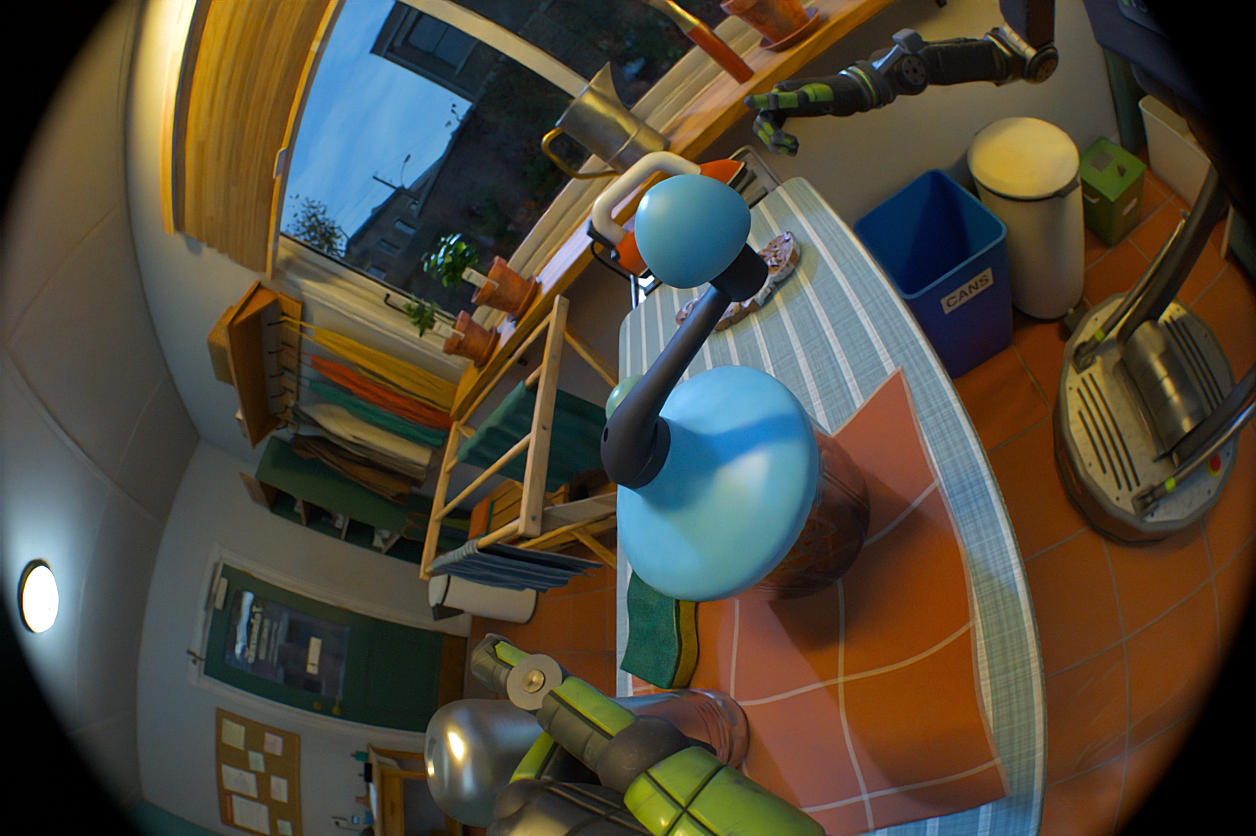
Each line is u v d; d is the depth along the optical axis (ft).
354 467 5.684
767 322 1.265
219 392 4.651
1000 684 0.377
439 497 3.383
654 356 1.729
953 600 0.537
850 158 2.405
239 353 3.203
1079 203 1.263
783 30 1.381
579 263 2.592
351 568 7.804
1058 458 1.734
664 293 1.880
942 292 2.100
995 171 1.607
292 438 5.124
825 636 0.719
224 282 2.971
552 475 3.433
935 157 2.224
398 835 3.749
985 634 0.453
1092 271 1.804
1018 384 2.381
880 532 0.728
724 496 0.569
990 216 1.755
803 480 0.524
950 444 0.669
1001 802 0.221
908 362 0.816
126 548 2.888
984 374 2.694
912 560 0.644
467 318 3.315
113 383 2.378
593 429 2.891
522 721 0.507
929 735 0.428
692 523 0.591
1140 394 0.974
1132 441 1.029
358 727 5.763
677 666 0.896
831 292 1.087
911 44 0.704
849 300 1.023
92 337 1.694
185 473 5.461
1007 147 1.491
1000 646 0.417
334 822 3.703
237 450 6.425
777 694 0.730
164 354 3.727
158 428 4.016
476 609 6.394
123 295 2.177
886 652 0.596
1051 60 0.565
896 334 0.866
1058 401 1.599
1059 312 2.030
